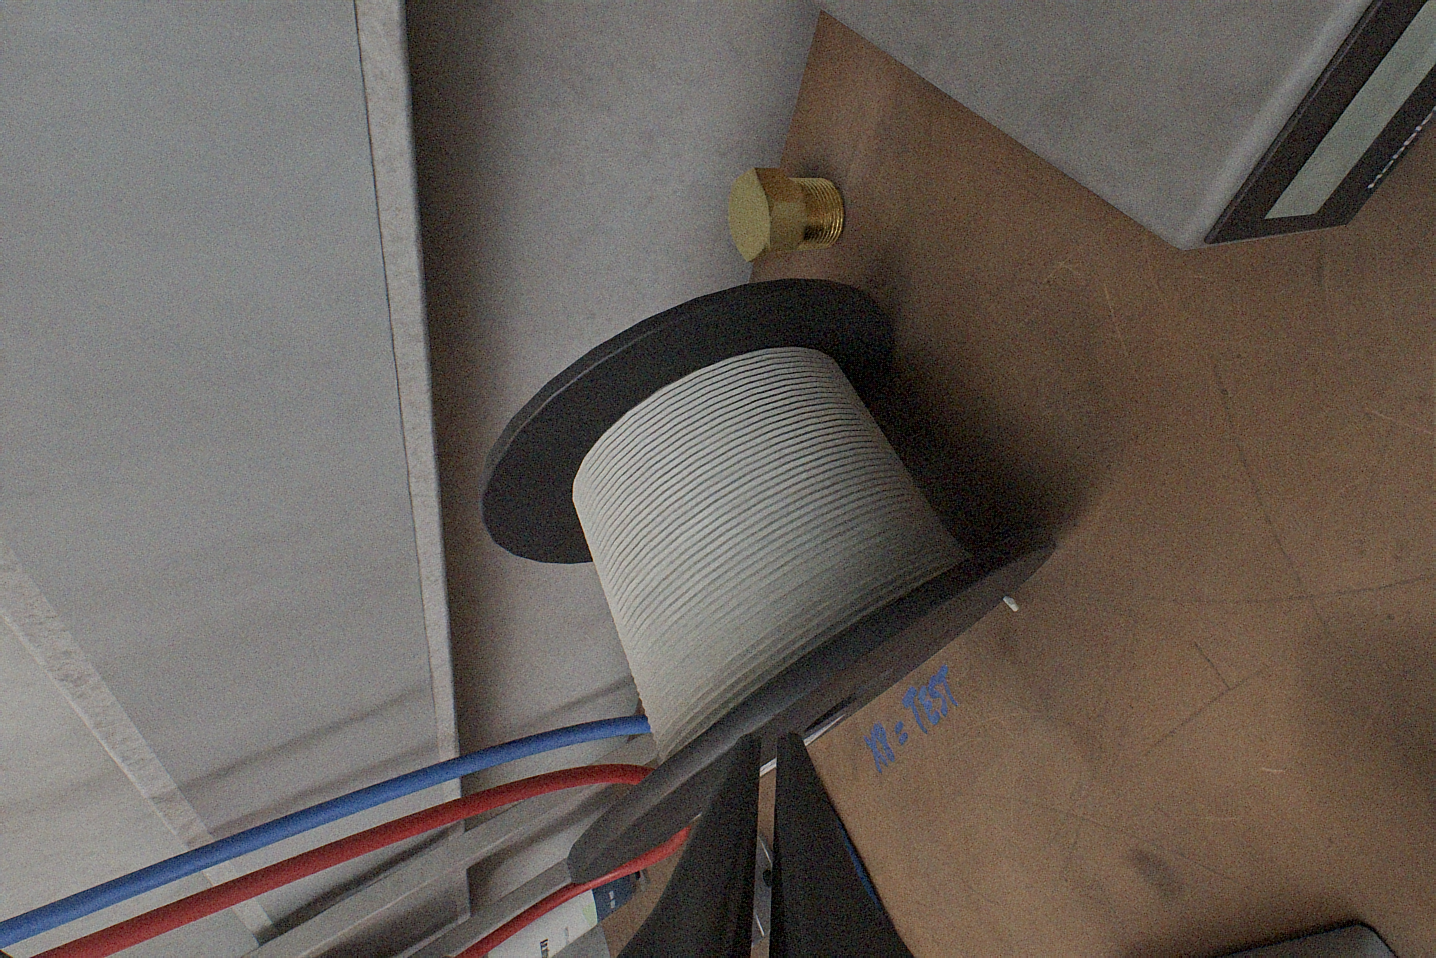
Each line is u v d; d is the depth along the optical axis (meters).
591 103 0.282
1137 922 0.221
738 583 0.167
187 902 0.329
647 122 0.302
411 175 0.210
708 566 0.170
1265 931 0.187
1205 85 0.092
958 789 0.285
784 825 0.063
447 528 0.390
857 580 0.168
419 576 0.326
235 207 0.188
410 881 0.488
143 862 0.419
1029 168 0.217
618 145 0.301
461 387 0.334
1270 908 0.185
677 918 0.050
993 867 0.274
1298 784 0.175
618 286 0.351
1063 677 0.232
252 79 0.173
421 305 0.239
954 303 0.251
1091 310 0.205
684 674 0.164
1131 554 0.205
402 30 0.186
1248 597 0.179
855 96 0.281
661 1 0.272
